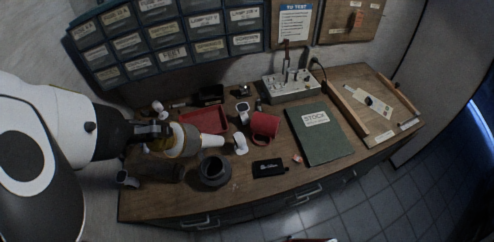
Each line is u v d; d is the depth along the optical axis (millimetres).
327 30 710
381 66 1048
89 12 302
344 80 814
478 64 406
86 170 383
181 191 501
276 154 580
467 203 745
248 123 678
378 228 976
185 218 571
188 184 518
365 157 537
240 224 1145
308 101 741
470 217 566
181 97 806
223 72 780
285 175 526
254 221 1156
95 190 394
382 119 629
